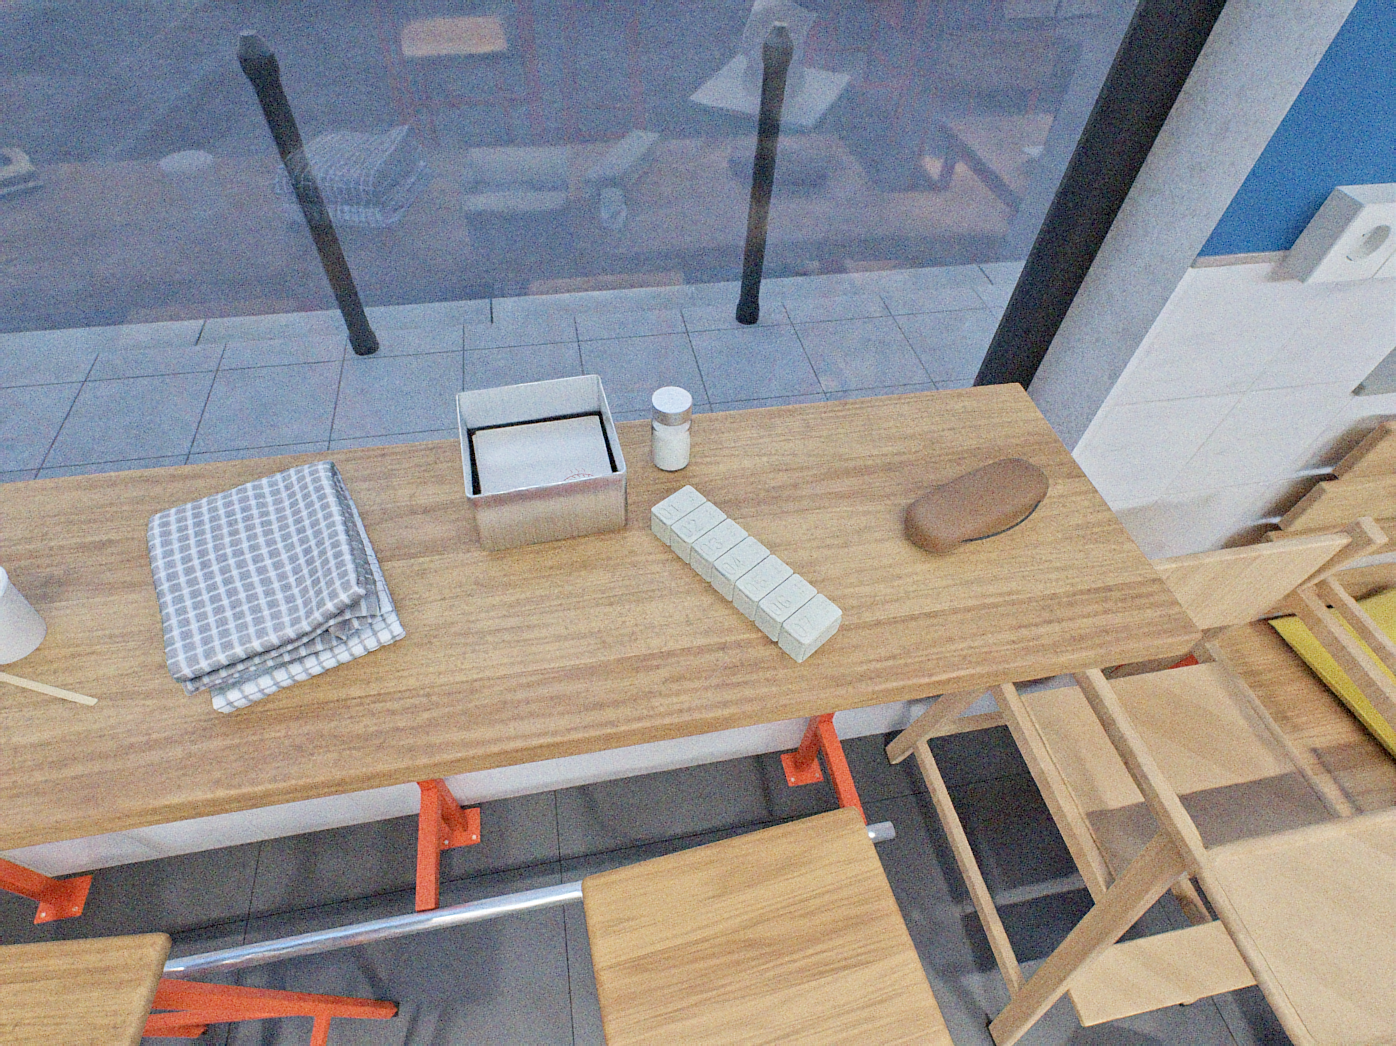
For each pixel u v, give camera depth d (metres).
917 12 5.445
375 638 0.562
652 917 0.726
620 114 4.051
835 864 0.764
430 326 2.570
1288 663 1.298
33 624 0.559
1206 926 1.143
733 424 0.760
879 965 0.707
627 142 3.828
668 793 1.558
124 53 4.316
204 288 2.844
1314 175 0.700
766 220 2.361
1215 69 0.703
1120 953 1.113
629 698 0.558
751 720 0.573
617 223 3.291
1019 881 1.474
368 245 3.090
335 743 0.526
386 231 3.167
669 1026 0.669
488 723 0.541
